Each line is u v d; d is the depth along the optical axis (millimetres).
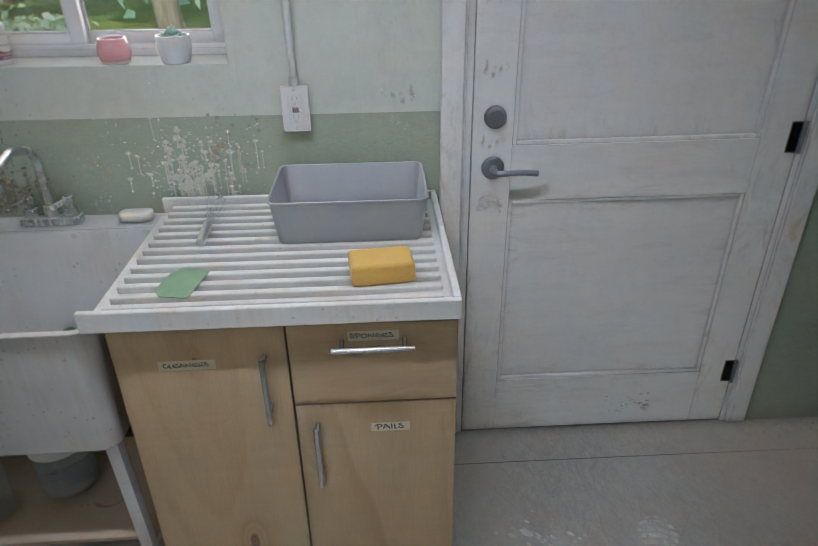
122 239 1678
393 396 1387
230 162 1719
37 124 1644
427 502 1550
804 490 1989
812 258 1966
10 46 1668
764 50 1667
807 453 2126
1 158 1479
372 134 1703
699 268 1974
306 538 1587
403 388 1378
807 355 2147
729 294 2013
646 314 2045
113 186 1733
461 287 1946
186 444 1419
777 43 1661
